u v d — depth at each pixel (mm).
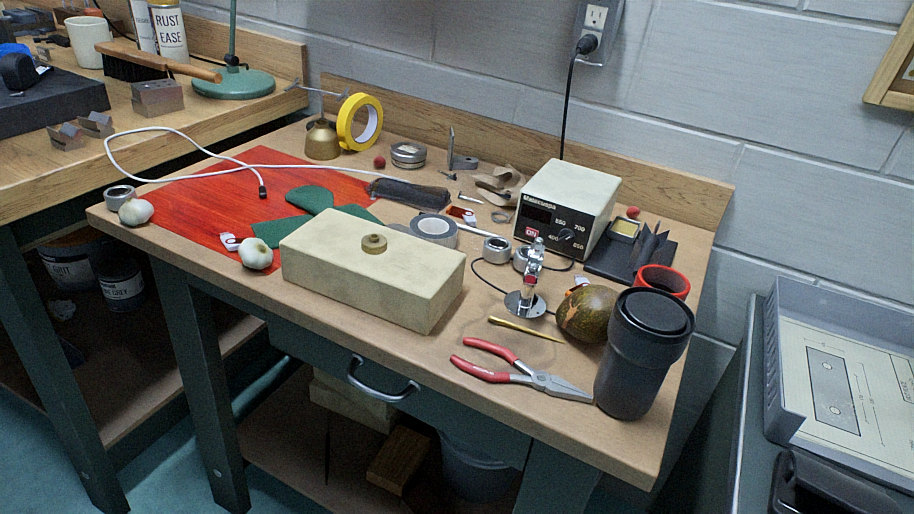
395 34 1134
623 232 923
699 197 982
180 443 1491
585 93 1010
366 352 694
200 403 1124
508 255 842
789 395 810
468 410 733
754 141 919
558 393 632
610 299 666
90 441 1151
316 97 1311
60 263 1546
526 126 1095
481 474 1107
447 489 1216
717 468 876
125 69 1169
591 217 821
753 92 884
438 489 1214
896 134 824
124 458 1288
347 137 1083
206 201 912
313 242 735
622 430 607
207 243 816
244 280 756
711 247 957
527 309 758
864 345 924
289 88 1142
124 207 822
